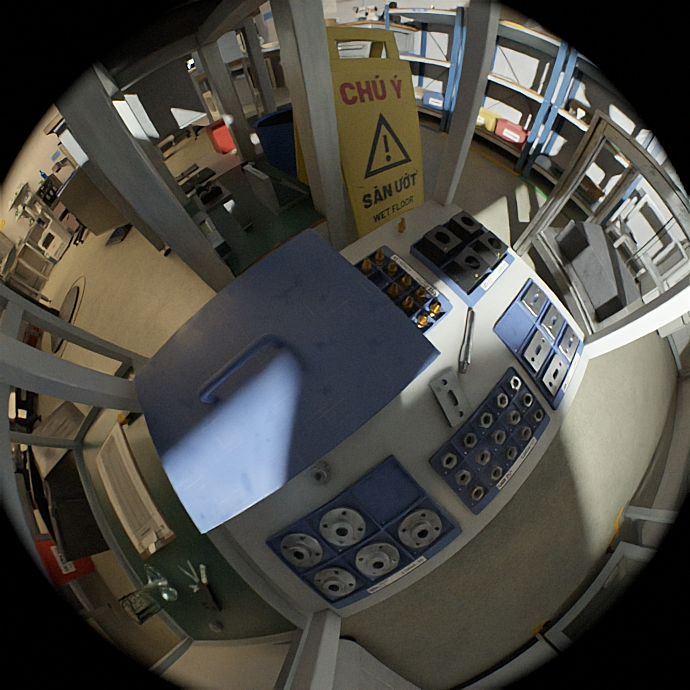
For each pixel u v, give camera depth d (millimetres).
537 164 649
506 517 364
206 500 163
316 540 223
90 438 334
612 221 522
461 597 290
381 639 254
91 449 323
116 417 351
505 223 652
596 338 239
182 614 173
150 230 590
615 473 301
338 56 163
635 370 399
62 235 1161
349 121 283
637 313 137
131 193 145
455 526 210
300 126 244
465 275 302
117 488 289
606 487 297
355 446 269
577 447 384
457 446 254
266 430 183
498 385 269
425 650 206
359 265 344
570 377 255
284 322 214
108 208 673
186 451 180
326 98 195
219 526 287
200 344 215
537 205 699
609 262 296
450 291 327
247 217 403
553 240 440
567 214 689
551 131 539
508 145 708
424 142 892
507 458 230
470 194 711
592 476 334
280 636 174
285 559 216
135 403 225
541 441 239
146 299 668
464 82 142
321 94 185
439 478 245
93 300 748
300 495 252
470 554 344
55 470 236
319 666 68
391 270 321
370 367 195
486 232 345
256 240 415
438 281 334
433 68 724
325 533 224
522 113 602
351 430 179
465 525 217
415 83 958
